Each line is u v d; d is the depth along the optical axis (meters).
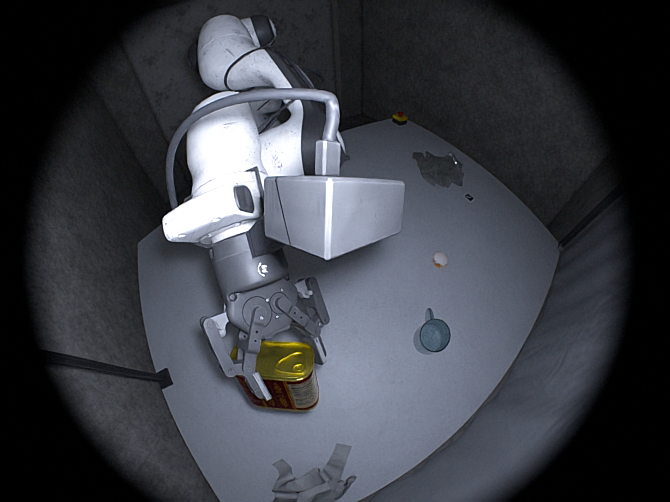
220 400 0.454
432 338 0.522
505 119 1.195
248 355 0.180
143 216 1.367
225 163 0.170
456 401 0.418
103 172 0.816
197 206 0.123
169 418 0.554
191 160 0.174
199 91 1.522
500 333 0.499
